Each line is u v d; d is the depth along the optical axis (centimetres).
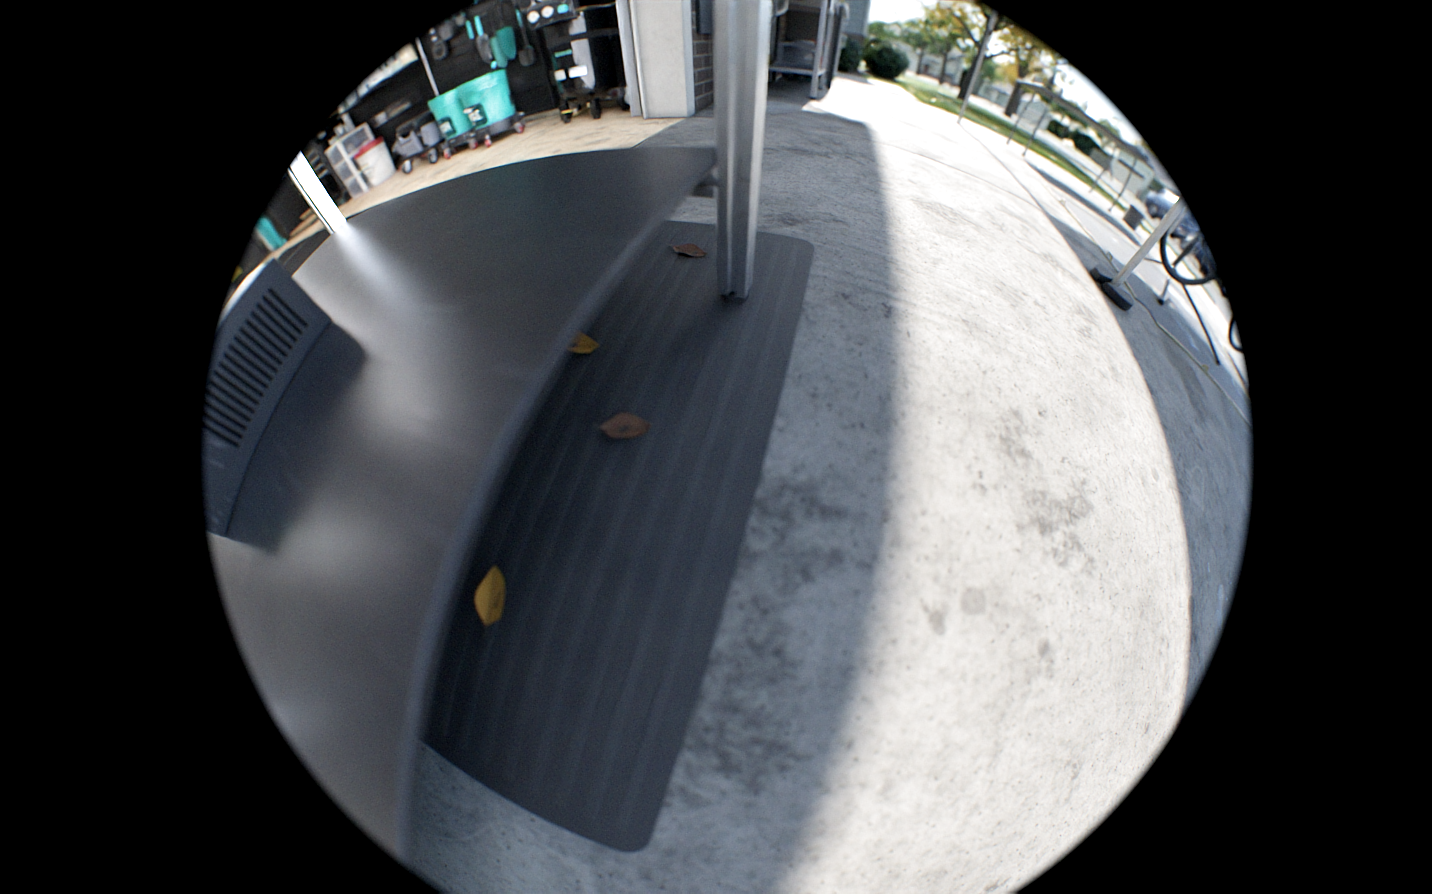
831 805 23.6
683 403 42.3
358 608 10.7
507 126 114.9
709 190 33.1
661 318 48.6
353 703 8.4
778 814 23.4
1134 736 19.3
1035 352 49.6
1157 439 42.8
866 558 35.1
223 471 10.4
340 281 24.7
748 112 23.4
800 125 104.8
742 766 26.0
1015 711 26.2
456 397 15.8
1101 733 21.7
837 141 95.2
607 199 24.6
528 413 16.1
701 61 94.0
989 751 24.4
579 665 29.7
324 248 34.3
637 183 26.0
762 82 21.5
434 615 11.2
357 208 120.4
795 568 34.7
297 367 18.0
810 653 31.1
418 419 15.2
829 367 45.5
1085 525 35.6
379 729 8.2
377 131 115.8
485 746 24.5
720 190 32.9
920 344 48.1
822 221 63.0
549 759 24.9
